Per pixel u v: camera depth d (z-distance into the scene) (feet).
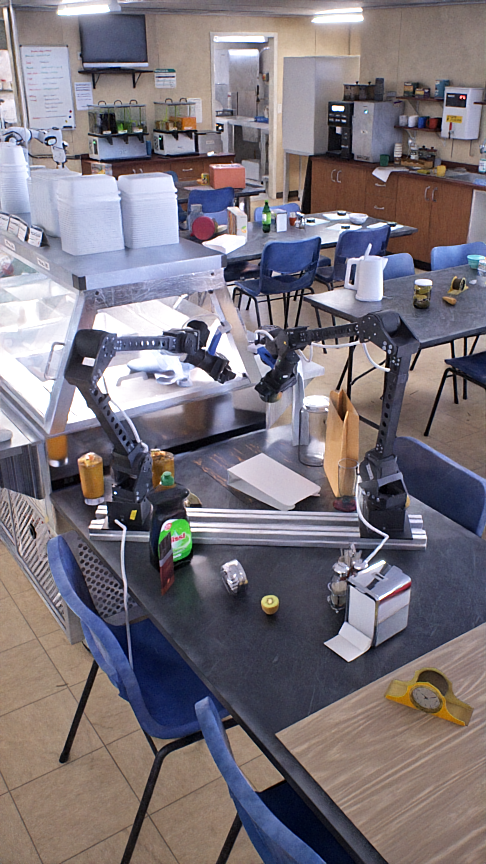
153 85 32.002
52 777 7.722
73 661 9.181
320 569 6.701
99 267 7.593
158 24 31.226
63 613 9.192
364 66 27.843
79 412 8.182
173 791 7.579
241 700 5.356
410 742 5.023
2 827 7.227
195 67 32.717
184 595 6.380
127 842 6.466
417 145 26.694
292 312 21.284
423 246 24.789
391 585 5.723
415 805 4.605
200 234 18.061
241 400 8.921
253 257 16.924
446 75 24.984
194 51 32.446
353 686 5.475
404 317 12.964
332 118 27.279
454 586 6.493
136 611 9.202
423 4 24.966
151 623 7.498
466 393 16.008
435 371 17.423
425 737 5.059
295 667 5.642
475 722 5.173
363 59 27.801
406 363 6.339
